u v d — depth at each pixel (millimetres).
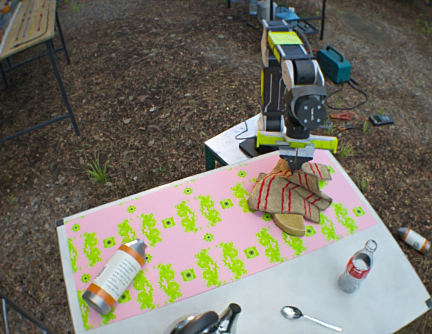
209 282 822
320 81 722
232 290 810
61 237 912
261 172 991
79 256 874
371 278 806
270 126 1113
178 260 859
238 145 1274
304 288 804
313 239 876
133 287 821
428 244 1557
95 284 754
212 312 611
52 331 1321
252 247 871
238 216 925
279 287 809
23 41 1567
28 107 2449
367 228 888
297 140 808
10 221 1824
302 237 881
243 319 769
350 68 2331
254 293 804
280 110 1079
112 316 780
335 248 860
